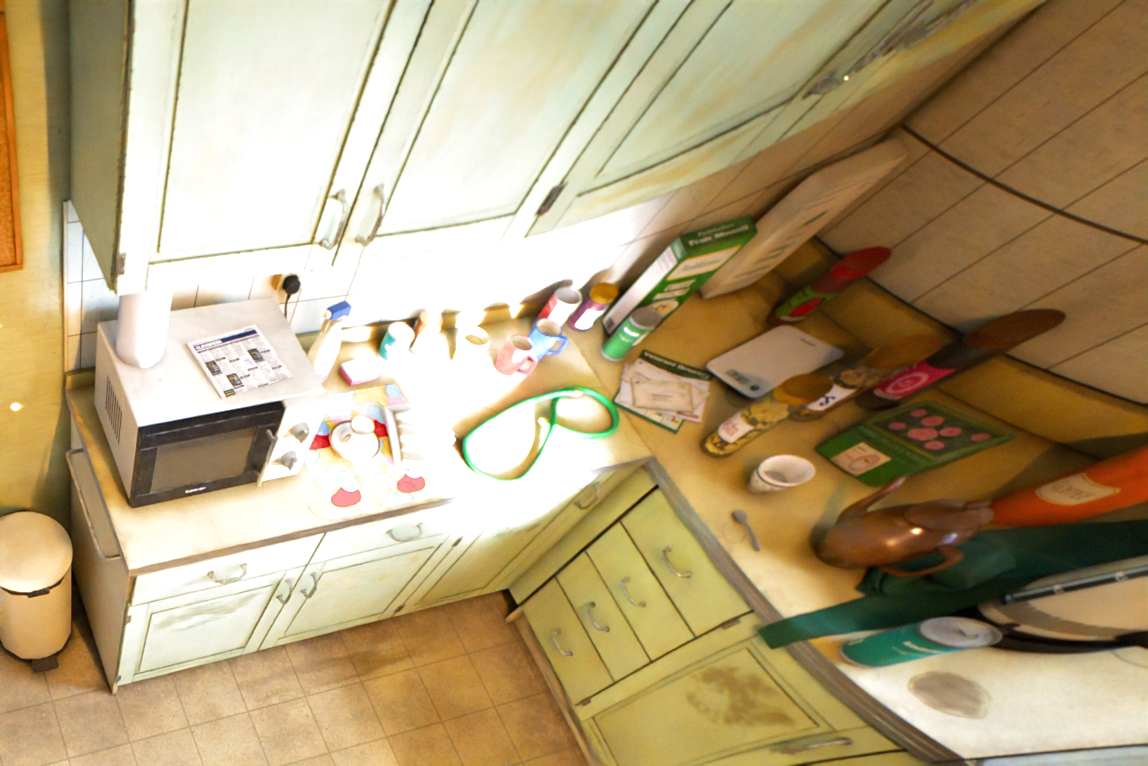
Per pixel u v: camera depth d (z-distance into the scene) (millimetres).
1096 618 1714
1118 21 1993
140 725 2538
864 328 2132
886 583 1817
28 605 2213
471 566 2397
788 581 1841
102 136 1161
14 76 1237
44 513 2430
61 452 2177
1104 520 1902
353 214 1314
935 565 1802
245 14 998
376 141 1204
